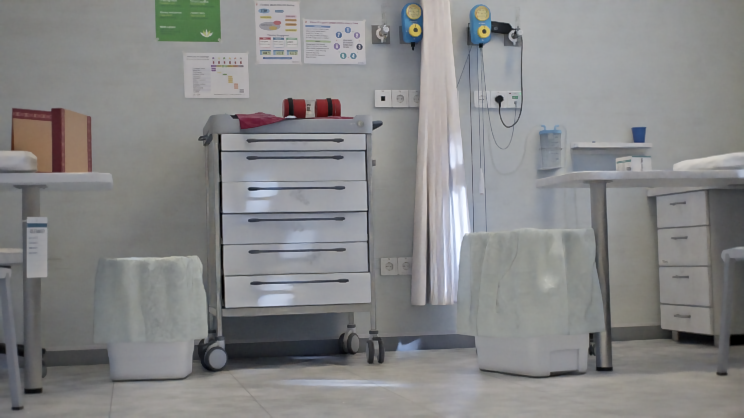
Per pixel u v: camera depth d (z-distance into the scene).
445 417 3.001
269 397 3.542
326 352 5.110
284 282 4.451
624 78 5.510
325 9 5.195
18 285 4.837
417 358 4.771
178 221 5.000
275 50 5.133
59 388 3.962
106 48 4.967
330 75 5.185
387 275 5.199
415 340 5.204
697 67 5.600
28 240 3.809
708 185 4.572
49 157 4.036
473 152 5.320
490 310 4.026
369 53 5.231
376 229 5.198
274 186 4.529
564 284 3.859
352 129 4.622
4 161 3.726
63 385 4.058
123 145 4.963
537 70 5.411
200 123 5.042
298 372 4.307
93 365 4.839
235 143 4.506
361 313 5.163
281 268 4.537
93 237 4.916
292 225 4.555
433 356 4.847
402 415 3.060
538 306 3.862
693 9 5.611
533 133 5.391
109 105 4.958
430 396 3.461
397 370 4.285
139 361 4.146
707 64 5.613
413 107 5.255
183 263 4.133
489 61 5.360
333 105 4.976
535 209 5.375
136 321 4.111
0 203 4.837
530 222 5.366
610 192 5.465
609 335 4.071
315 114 5.054
